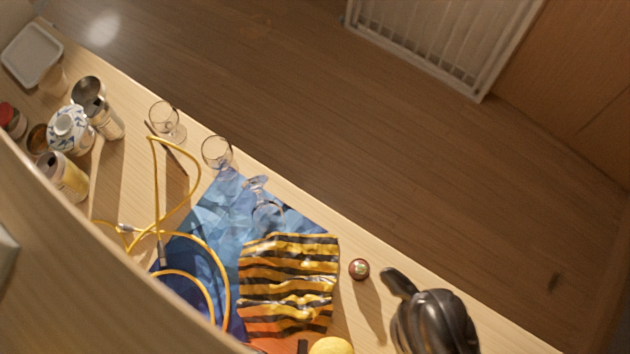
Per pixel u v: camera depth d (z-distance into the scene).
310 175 1.667
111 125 0.695
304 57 1.847
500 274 1.538
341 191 1.647
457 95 1.794
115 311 0.197
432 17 1.620
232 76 1.814
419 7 1.616
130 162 0.738
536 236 1.586
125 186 0.723
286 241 0.676
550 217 1.612
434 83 1.811
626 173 1.553
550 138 1.734
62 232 0.210
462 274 1.540
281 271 0.667
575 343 1.430
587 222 1.603
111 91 0.789
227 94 1.784
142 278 0.203
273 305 0.623
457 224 1.605
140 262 0.679
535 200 1.637
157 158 0.741
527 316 1.479
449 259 1.560
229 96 1.781
